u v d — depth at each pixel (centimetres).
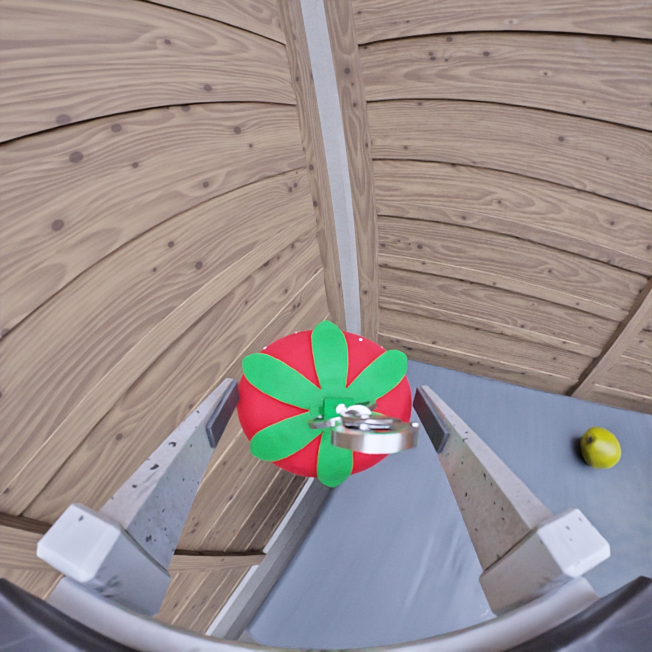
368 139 31.9
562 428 25.2
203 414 7.0
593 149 15.2
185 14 9.2
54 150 7.5
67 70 5.7
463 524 20.6
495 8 10.6
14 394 8.0
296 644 12.2
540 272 31.1
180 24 9.5
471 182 29.5
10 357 7.8
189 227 20.0
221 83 16.0
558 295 30.6
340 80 25.9
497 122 21.2
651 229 14.7
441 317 48.2
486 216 31.3
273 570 51.7
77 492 11.7
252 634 13.1
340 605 15.7
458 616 12.0
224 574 32.8
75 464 11.9
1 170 5.3
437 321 49.9
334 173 35.9
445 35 16.0
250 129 22.1
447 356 53.6
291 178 31.1
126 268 15.4
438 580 16.0
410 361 43.5
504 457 25.8
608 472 16.8
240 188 24.0
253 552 42.1
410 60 20.7
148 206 15.5
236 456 32.9
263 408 9.0
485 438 29.0
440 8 13.4
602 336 28.2
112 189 12.4
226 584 33.9
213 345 26.4
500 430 29.2
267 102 22.3
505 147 23.0
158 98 11.9
